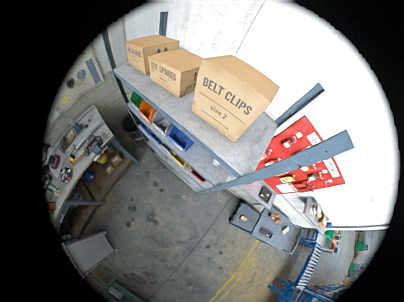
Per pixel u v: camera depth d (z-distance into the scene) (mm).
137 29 309
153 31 329
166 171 1647
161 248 1243
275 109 472
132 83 316
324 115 324
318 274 1945
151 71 308
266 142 438
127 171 1412
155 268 1075
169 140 628
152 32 337
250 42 273
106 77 584
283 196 1007
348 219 537
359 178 328
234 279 1370
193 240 1450
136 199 1352
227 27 245
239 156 370
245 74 212
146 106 589
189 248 1385
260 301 1243
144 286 850
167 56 270
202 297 1069
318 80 244
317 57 180
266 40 236
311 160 149
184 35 335
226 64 204
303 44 174
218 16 205
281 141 579
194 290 1101
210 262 1393
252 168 373
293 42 189
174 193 1591
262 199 954
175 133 632
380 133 142
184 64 276
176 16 226
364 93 131
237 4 133
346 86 175
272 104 461
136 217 1267
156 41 254
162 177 1598
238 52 336
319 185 587
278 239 1062
